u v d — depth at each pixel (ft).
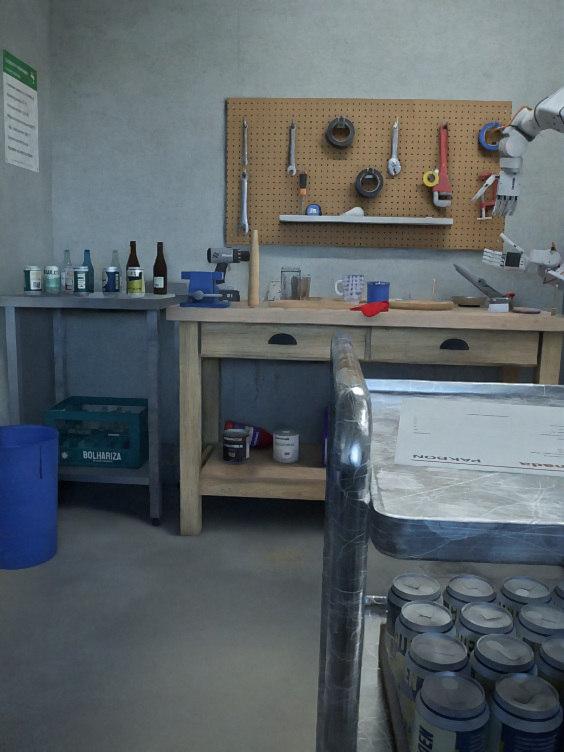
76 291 8.028
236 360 9.593
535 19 8.518
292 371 9.563
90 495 9.392
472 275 7.453
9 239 8.157
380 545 1.316
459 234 8.979
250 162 9.011
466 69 8.691
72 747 4.417
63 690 5.032
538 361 7.497
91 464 8.582
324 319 7.359
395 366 9.445
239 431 8.597
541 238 8.998
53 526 7.301
